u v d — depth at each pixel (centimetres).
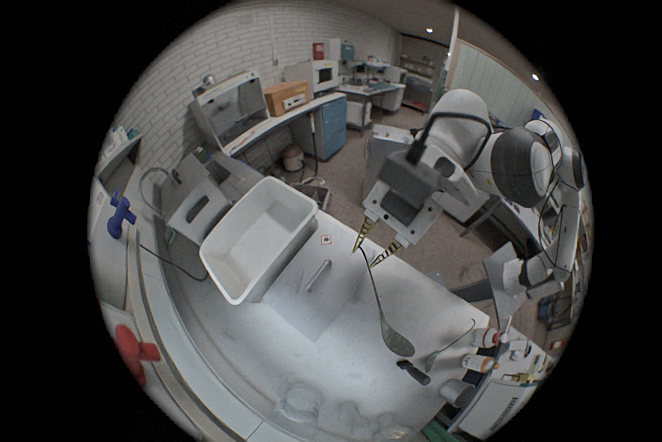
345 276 35.5
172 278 36.0
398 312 38.9
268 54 74.8
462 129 13.4
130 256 6.8
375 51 166.9
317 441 13.1
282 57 88.9
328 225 41.6
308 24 61.3
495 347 44.6
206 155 73.0
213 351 27.7
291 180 183.4
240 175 64.6
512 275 36.3
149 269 25.0
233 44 38.2
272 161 188.7
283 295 33.2
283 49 79.8
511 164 8.3
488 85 47.7
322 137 157.8
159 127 40.8
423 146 9.3
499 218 139.1
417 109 339.1
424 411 20.6
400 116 292.1
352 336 36.2
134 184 29.4
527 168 6.5
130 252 7.0
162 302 23.2
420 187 9.7
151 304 17.4
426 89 242.8
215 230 36.3
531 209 78.7
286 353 33.2
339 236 40.2
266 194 48.3
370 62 159.3
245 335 34.4
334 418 22.4
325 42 100.8
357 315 38.9
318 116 134.9
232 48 41.8
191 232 30.7
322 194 153.8
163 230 49.4
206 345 27.3
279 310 31.5
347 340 35.6
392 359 32.4
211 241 36.2
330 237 40.0
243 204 41.9
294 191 41.7
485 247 141.5
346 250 38.5
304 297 33.1
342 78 173.7
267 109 92.6
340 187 177.1
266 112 95.0
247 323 36.3
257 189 43.9
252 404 18.3
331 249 38.6
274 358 32.1
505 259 45.1
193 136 79.2
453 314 37.0
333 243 39.3
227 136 88.8
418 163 11.0
